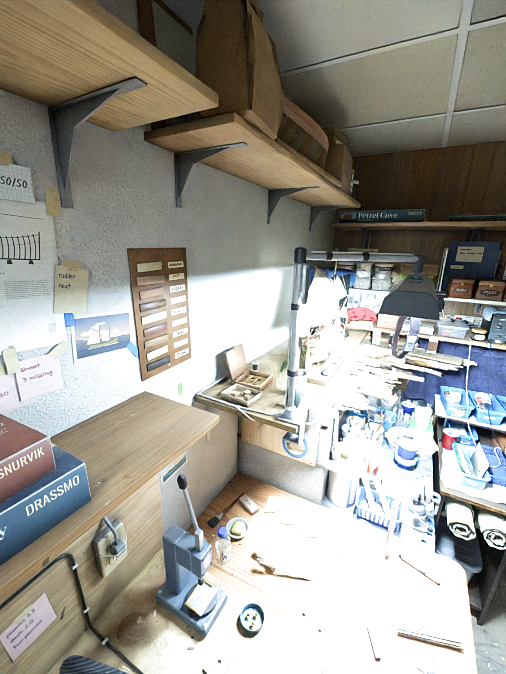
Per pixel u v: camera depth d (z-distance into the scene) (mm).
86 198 597
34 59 377
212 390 1059
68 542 405
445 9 761
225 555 967
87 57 372
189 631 740
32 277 534
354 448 1253
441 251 1894
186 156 766
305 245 1715
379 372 1511
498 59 951
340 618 845
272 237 1338
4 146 471
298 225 1578
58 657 675
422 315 620
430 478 1391
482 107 1290
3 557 362
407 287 686
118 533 747
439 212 1857
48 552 382
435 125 1476
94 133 590
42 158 520
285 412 880
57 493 410
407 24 817
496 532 1280
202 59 589
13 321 519
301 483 1238
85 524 425
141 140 684
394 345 1240
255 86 581
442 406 1803
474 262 1711
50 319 572
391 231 2001
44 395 588
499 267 1701
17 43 347
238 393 1037
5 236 490
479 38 860
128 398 772
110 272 670
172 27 688
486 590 1469
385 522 1142
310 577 951
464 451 1598
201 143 695
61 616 666
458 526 1312
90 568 716
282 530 1109
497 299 1530
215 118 591
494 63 973
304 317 1097
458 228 1676
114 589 797
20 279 519
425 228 1747
